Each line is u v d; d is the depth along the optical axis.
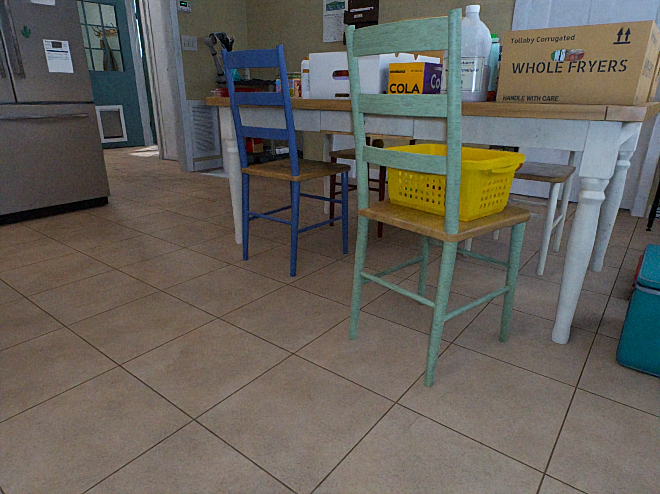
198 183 3.895
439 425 1.086
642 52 1.092
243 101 1.812
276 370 1.296
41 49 2.569
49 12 2.561
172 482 0.923
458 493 0.903
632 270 2.047
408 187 1.296
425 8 3.447
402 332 1.505
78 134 2.830
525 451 1.010
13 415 1.110
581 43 1.164
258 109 1.997
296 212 1.865
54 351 1.382
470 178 1.126
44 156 2.703
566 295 1.385
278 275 1.964
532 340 1.462
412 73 1.480
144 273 1.975
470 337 1.478
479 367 1.317
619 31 1.108
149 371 1.287
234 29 4.523
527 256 2.213
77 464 0.966
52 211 2.847
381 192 2.393
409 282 1.901
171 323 1.553
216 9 4.306
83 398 1.173
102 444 1.021
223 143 4.215
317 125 1.814
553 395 1.197
